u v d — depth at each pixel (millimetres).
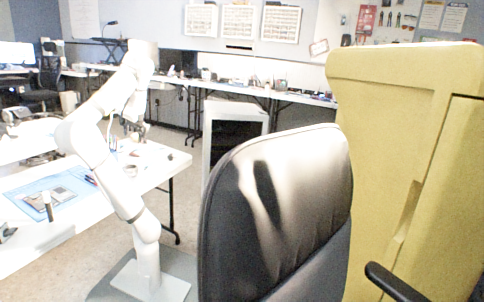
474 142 645
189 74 3723
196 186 2387
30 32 4021
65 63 4346
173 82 3157
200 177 2575
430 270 817
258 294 359
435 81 664
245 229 326
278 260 376
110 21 4040
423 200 707
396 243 799
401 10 2509
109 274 985
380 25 2626
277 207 365
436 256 797
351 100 1020
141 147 1498
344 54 1032
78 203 896
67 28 4477
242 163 339
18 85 3994
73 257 1392
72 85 4830
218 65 3506
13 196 876
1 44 3559
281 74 3208
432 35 2477
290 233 392
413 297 560
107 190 658
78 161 1226
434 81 667
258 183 348
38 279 1221
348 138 1067
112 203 692
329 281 534
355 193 1030
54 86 3793
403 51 760
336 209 516
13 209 810
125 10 3864
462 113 601
